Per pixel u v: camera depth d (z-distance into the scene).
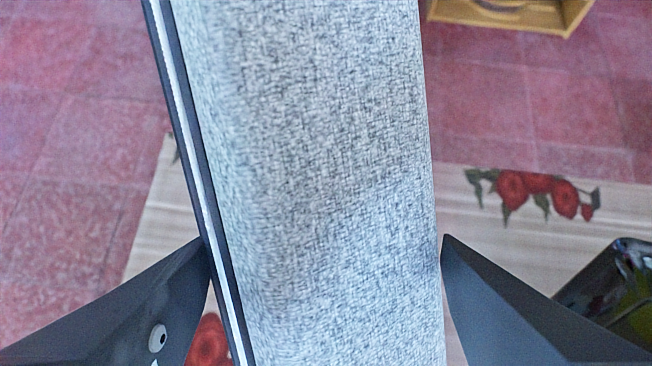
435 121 1.388
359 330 0.111
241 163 0.089
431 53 1.508
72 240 1.180
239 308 0.107
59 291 1.121
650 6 1.652
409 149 0.110
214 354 0.366
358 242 0.105
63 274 1.140
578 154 1.355
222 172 0.093
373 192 0.105
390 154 0.107
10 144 1.298
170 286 0.098
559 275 0.406
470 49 1.523
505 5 1.499
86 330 0.078
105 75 1.418
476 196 0.435
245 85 0.085
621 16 1.622
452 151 1.343
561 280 0.404
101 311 0.084
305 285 0.099
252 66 0.084
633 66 1.519
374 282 0.111
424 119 0.113
